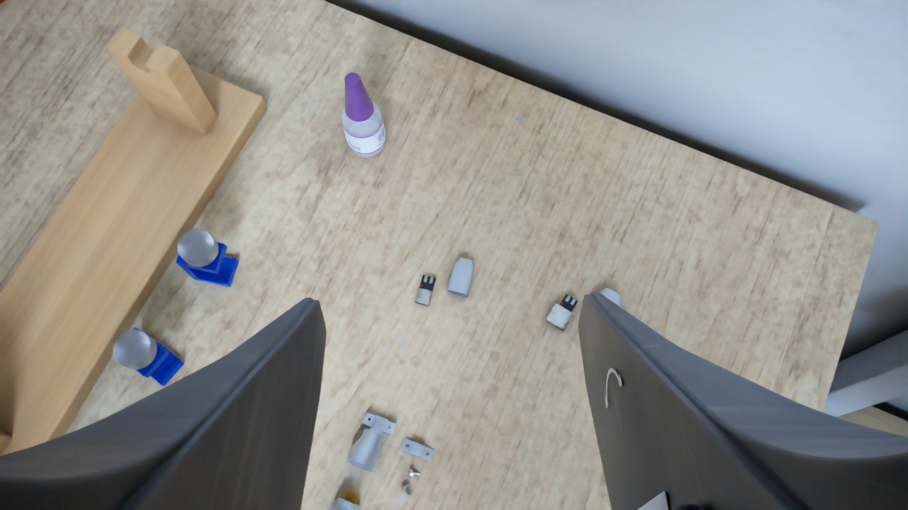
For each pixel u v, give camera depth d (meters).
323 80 0.497
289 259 0.456
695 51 0.436
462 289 0.444
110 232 0.446
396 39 0.507
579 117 0.490
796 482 0.066
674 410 0.095
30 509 0.054
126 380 0.432
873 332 0.644
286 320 0.129
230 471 0.095
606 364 0.130
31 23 0.509
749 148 0.494
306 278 0.452
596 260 0.458
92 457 0.073
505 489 0.414
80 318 0.429
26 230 0.461
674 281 0.454
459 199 0.470
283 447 0.120
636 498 0.116
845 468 0.058
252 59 0.501
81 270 0.438
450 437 0.423
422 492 0.413
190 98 0.435
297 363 0.127
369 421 0.421
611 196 0.472
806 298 0.451
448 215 0.467
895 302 0.585
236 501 0.097
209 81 0.479
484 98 0.494
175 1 0.515
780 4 0.380
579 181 0.475
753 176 0.477
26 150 0.478
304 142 0.482
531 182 0.474
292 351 0.124
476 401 0.430
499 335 0.442
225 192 0.470
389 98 0.493
